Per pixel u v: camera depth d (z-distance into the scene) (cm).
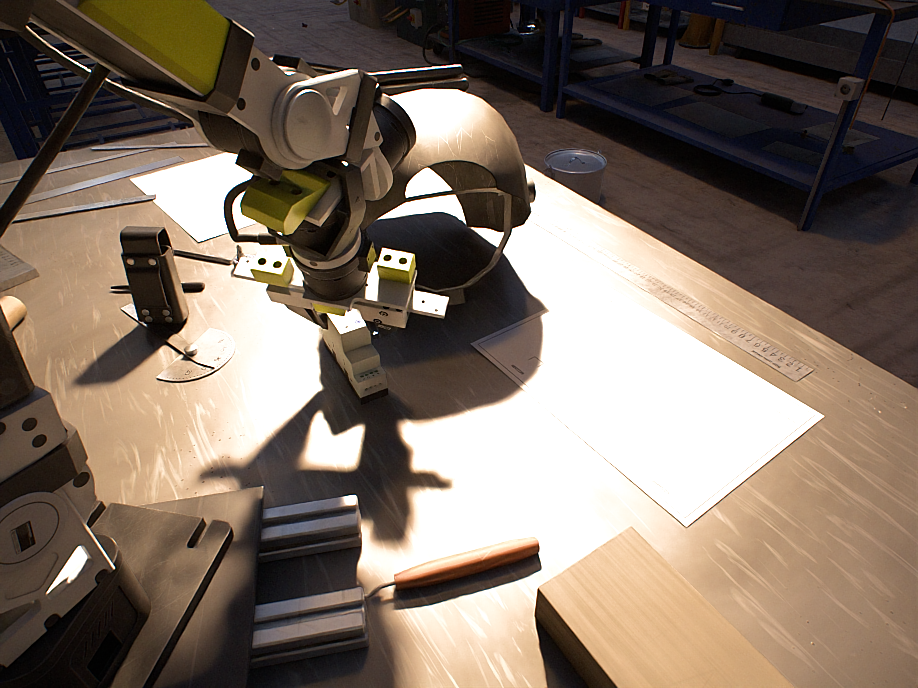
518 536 49.8
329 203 43.3
